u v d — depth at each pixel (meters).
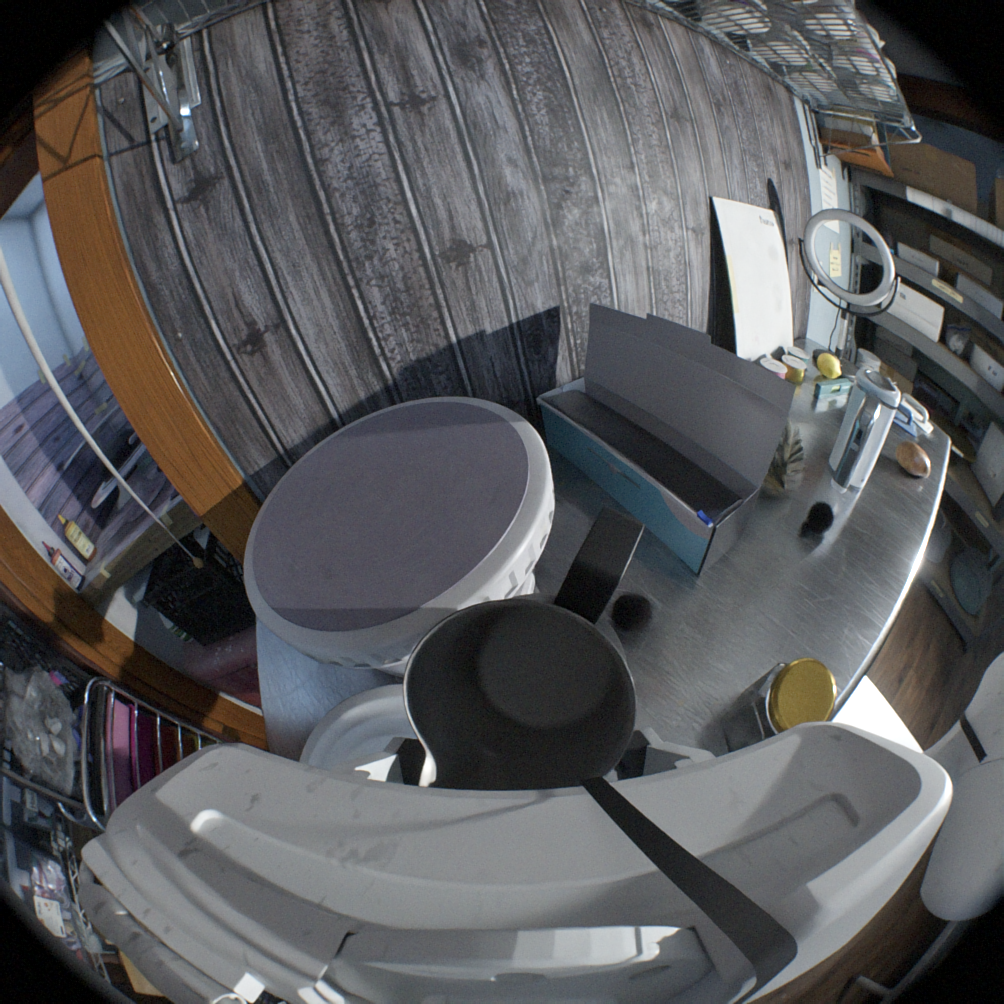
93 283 0.140
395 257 0.354
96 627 0.489
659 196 0.390
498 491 0.292
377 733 0.298
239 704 1.038
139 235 0.153
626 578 0.394
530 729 0.192
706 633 0.325
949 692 0.406
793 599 0.313
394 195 0.296
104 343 0.200
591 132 0.289
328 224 0.290
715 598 0.348
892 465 0.374
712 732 0.253
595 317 0.469
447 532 0.273
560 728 0.190
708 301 0.568
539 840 0.052
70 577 0.429
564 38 0.138
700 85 0.200
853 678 0.220
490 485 0.298
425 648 0.118
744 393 0.311
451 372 0.491
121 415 0.799
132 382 0.259
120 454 0.497
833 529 0.349
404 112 0.210
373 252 0.339
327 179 0.246
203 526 0.841
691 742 0.253
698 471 0.372
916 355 0.713
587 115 0.264
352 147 0.226
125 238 0.142
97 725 0.266
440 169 0.289
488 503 0.285
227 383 0.352
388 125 0.219
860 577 0.290
